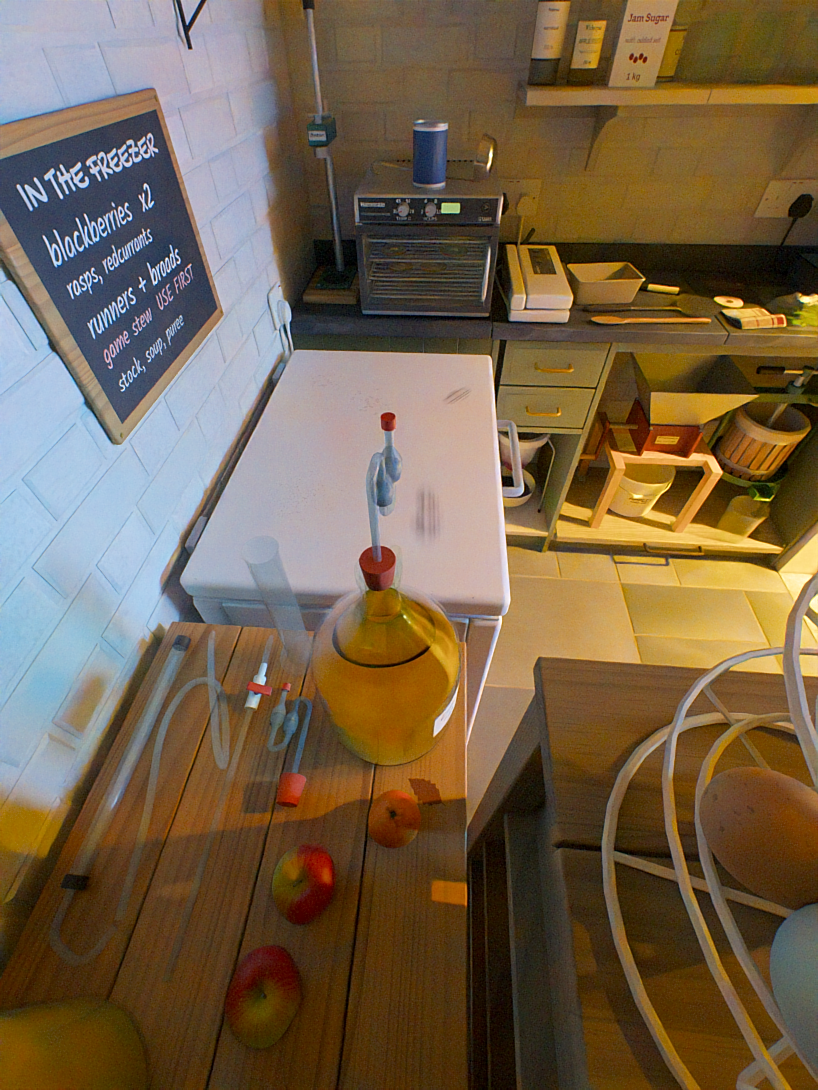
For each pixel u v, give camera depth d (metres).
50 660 0.529
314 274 1.427
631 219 1.331
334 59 1.140
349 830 0.541
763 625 1.607
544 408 1.345
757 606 1.658
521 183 1.282
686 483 1.915
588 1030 0.194
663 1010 0.198
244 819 0.550
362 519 0.801
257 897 0.501
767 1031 0.193
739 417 1.567
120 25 0.585
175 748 0.604
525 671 1.509
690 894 0.147
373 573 0.384
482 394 1.055
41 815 0.529
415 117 1.204
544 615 1.647
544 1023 0.372
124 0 0.586
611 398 1.764
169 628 0.723
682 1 1.022
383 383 1.093
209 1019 0.441
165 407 0.729
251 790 0.570
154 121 0.638
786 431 1.602
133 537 0.662
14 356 0.465
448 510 0.812
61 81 0.502
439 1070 0.417
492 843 0.611
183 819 0.551
